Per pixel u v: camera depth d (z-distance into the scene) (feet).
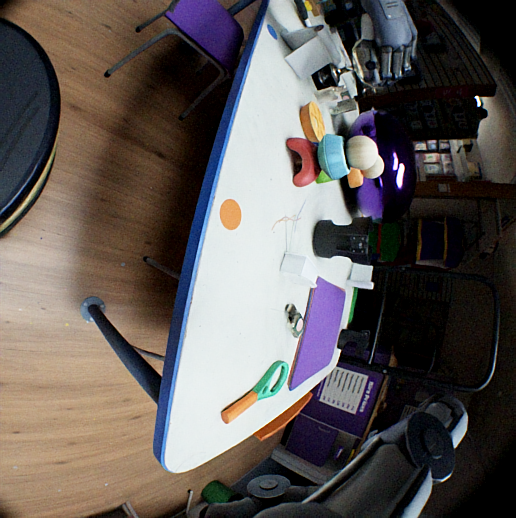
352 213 2.043
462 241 4.920
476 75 3.084
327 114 1.384
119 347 1.248
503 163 5.610
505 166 5.470
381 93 2.184
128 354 1.162
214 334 0.673
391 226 6.859
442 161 10.357
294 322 1.022
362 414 5.154
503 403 3.807
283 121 0.882
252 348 0.845
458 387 1.540
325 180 1.154
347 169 0.807
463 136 6.463
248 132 0.704
